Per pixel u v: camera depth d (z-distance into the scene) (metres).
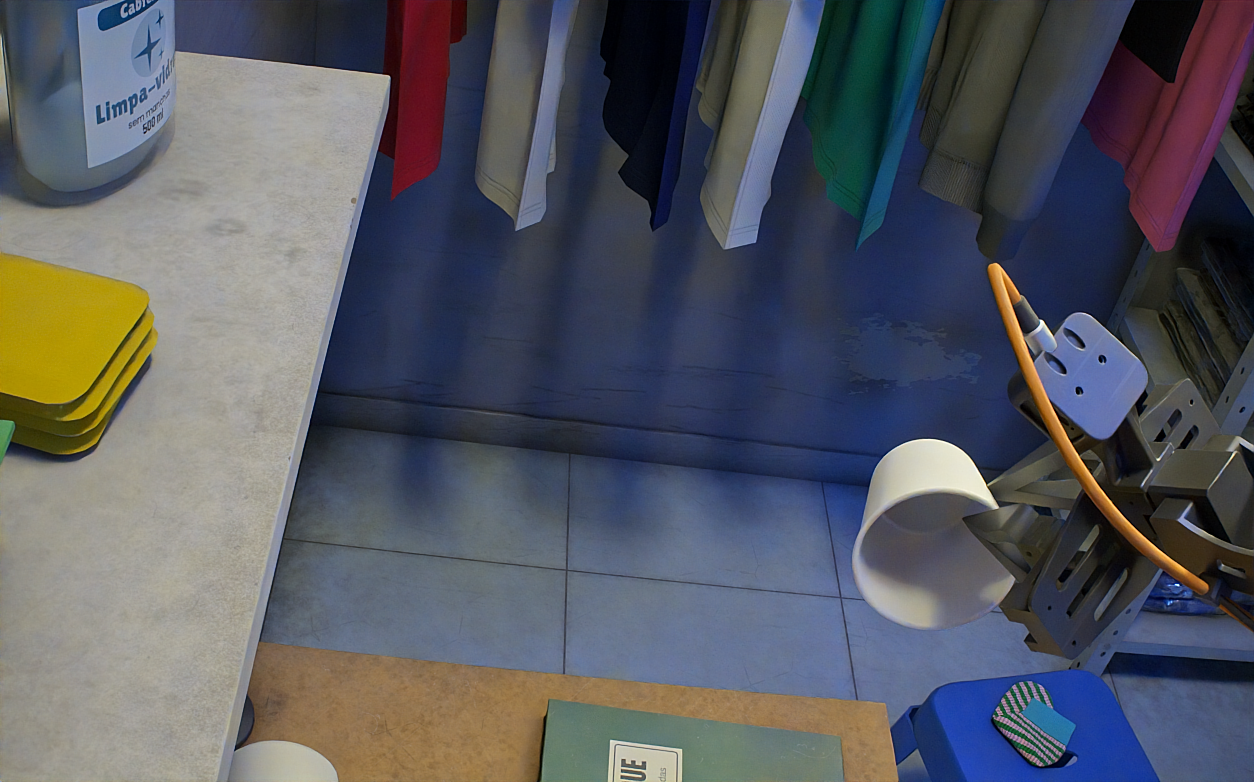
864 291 2.193
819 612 2.208
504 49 1.407
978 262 2.156
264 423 0.450
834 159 1.563
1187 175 1.490
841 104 1.529
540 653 2.060
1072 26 1.277
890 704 2.083
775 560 2.282
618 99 1.549
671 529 2.301
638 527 2.293
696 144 2.024
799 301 2.206
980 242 1.504
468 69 1.946
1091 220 2.104
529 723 0.961
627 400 2.338
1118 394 0.586
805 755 0.954
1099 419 0.581
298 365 0.474
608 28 1.702
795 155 2.036
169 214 0.531
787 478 2.441
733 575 2.242
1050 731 1.688
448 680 0.978
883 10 1.440
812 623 2.188
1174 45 1.304
